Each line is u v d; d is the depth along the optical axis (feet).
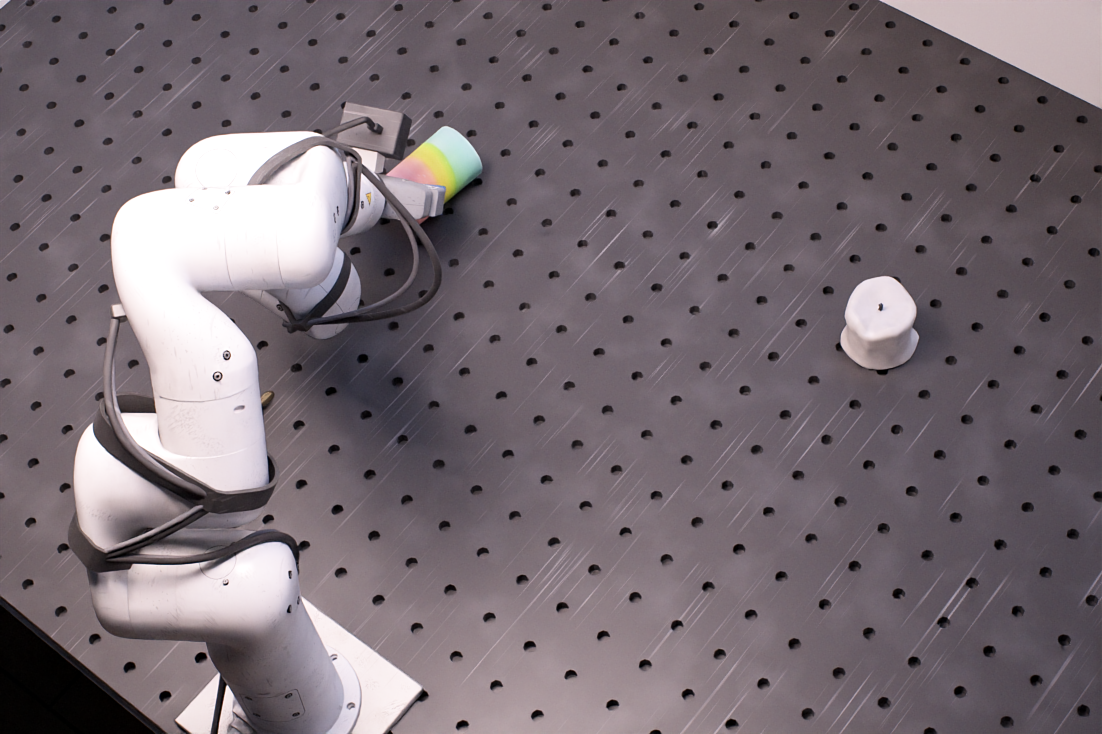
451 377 6.499
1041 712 5.617
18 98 7.437
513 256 6.751
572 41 7.281
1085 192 6.635
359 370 6.556
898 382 6.296
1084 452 6.076
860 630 5.827
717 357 6.427
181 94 7.352
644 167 6.907
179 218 4.773
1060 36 6.690
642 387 6.394
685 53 7.186
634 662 5.852
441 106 7.172
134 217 4.775
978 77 6.970
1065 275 6.455
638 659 5.856
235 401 4.790
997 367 6.285
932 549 5.950
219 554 4.955
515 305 6.634
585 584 6.016
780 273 6.587
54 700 8.726
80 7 7.677
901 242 6.603
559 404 6.393
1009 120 6.845
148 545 5.055
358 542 6.188
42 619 6.157
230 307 6.764
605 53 7.229
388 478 6.308
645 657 5.857
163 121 7.285
